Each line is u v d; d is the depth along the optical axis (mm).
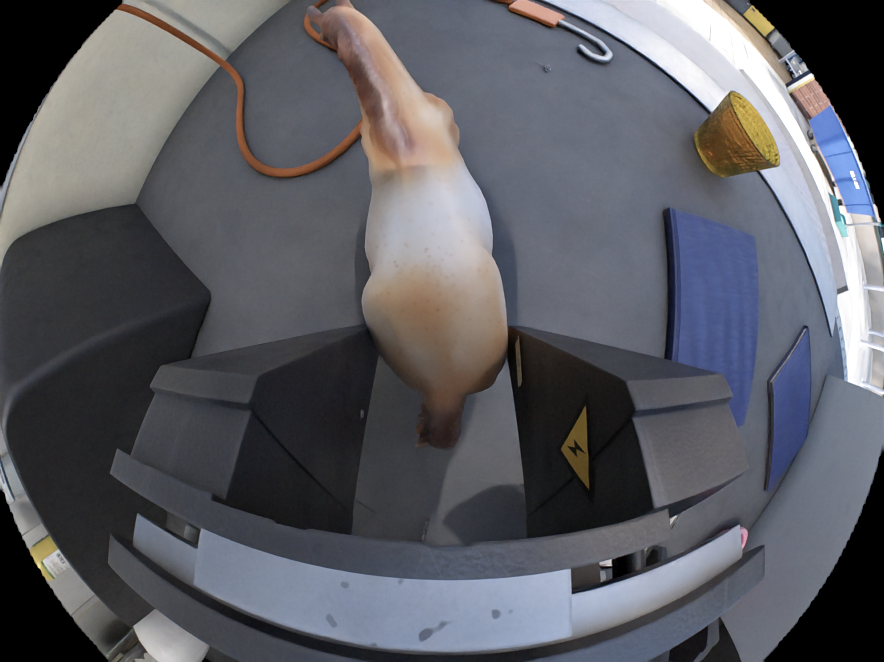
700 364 194
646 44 160
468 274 96
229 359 51
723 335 188
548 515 67
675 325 194
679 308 193
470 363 105
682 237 186
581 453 53
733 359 189
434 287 95
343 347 83
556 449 66
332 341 76
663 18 231
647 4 266
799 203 147
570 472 56
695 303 190
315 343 73
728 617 109
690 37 239
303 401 57
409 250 98
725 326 187
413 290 96
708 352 192
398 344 104
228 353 56
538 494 76
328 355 72
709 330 190
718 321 188
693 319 192
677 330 196
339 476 76
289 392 51
